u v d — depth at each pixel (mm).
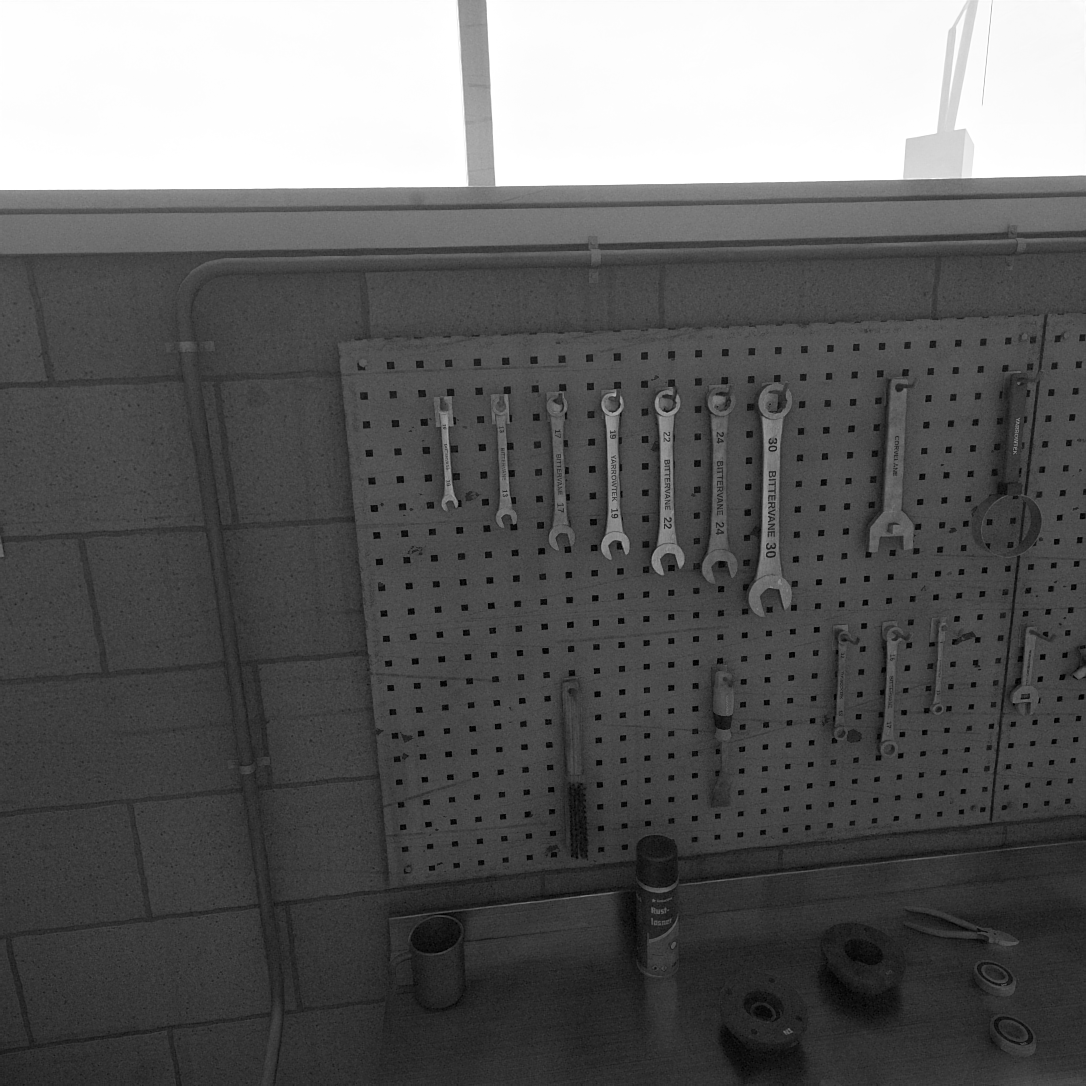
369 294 1010
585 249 1030
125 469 1024
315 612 1099
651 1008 1099
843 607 1173
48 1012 1192
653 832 1224
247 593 1081
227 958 1208
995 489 1158
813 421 1100
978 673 1228
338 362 1025
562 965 1181
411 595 1087
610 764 1187
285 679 1116
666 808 1216
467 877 1202
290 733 1136
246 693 1114
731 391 1018
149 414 1012
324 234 967
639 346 1046
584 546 1101
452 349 1017
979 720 1248
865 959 1164
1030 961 1161
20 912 1149
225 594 1029
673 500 1083
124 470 1024
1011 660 1230
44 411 996
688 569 1129
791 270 1069
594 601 1124
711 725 1192
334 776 1160
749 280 1065
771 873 1279
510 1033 1068
